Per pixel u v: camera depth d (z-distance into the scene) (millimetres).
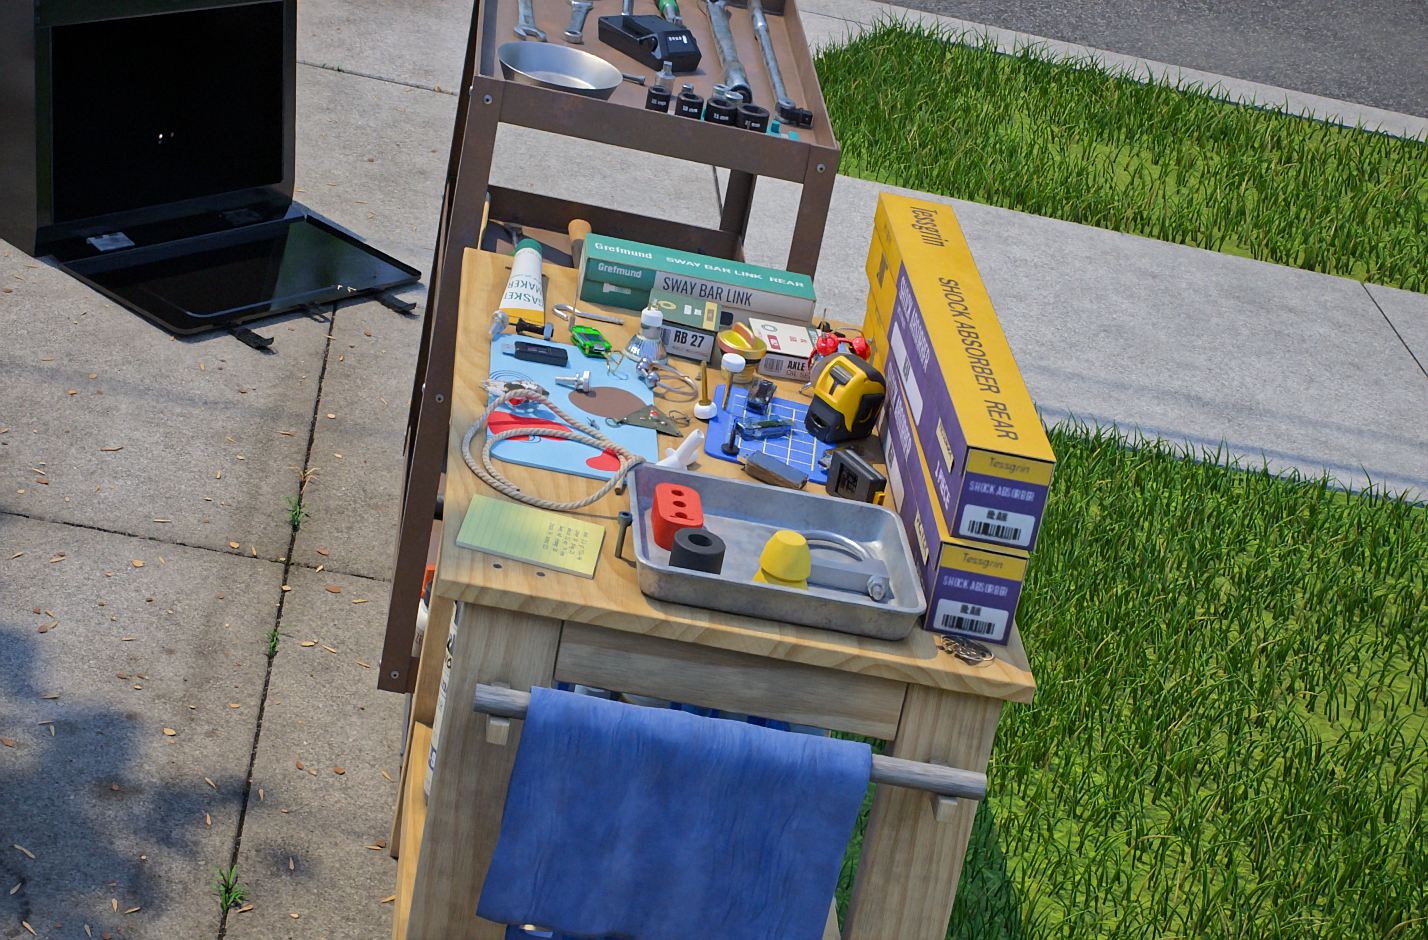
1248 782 3937
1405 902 3700
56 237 4696
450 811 2504
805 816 2440
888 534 2634
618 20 3497
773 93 3420
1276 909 3641
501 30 3437
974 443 2468
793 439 2828
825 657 2447
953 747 2509
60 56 5028
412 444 3996
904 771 2442
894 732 2500
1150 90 7193
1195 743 3961
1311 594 4615
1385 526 4918
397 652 3358
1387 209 6706
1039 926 3457
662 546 2535
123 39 5137
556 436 2700
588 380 2804
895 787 2520
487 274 3053
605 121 3137
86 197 4959
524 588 2415
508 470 2620
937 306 2762
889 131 6330
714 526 2602
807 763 2423
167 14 5204
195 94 5246
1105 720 4069
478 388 2773
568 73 3274
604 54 3445
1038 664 4099
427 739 3224
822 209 3186
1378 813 3975
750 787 2426
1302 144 6991
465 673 2455
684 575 2429
